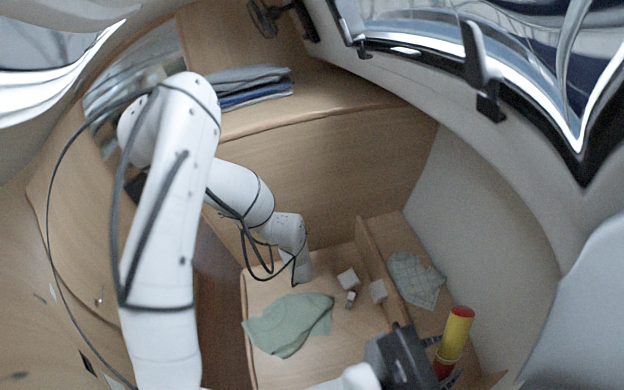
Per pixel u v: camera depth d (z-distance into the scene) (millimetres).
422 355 133
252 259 792
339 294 701
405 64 217
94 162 691
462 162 481
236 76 466
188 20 494
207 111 167
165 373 90
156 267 115
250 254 764
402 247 672
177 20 463
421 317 506
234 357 1242
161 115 128
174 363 100
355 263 775
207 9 488
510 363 233
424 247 679
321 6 340
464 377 344
